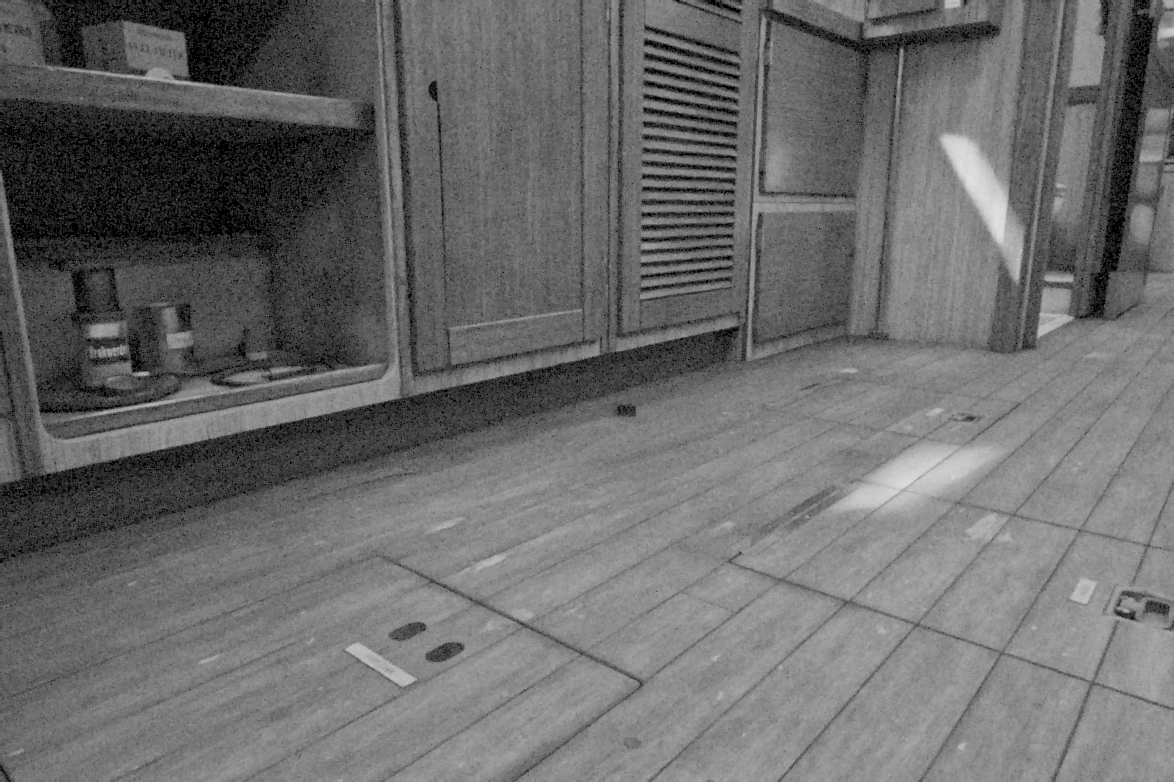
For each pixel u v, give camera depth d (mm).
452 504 1042
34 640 714
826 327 2344
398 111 1128
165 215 1420
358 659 683
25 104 887
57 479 911
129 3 1330
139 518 986
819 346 2235
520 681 652
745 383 1762
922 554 889
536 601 784
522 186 1317
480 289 1279
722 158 1774
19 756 563
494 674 662
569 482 1125
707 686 644
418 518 995
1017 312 2108
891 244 2322
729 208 1812
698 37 1622
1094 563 866
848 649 698
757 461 1218
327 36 1188
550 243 1387
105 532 953
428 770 549
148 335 1170
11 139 1234
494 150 1259
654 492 1085
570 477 1146
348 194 1221
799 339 2217
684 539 930
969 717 604
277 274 1407
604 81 1424
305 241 1327
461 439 1336
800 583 821
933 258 2251
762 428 1401
